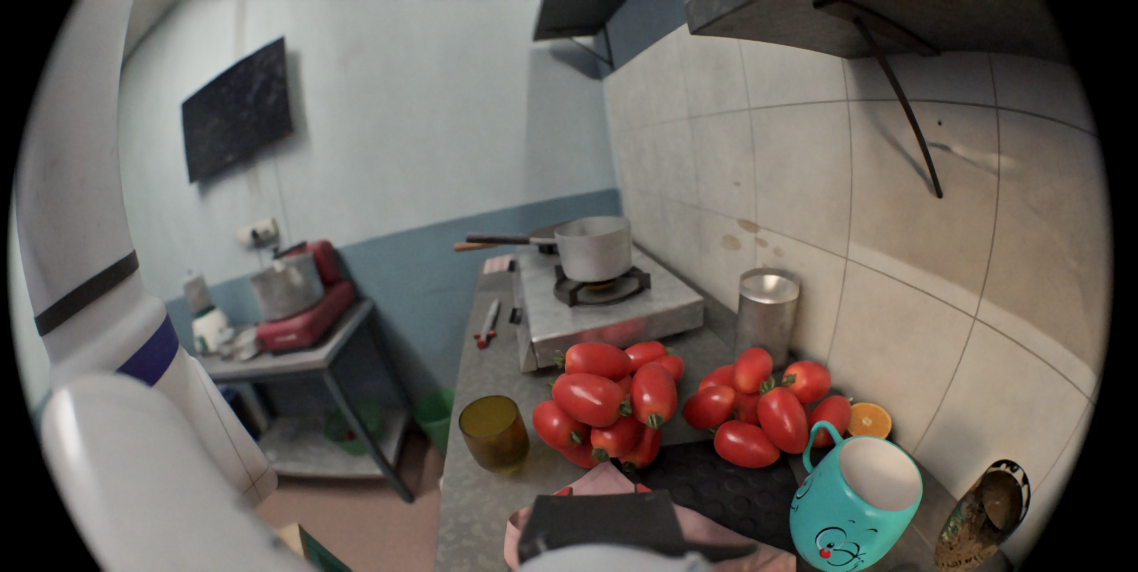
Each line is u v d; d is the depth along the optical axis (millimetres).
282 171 1065
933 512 132
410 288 1306
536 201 1287
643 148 943
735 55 450
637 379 344
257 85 874
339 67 994
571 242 607
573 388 322
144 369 94
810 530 164
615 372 365
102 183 65
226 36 789
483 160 1208
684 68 612
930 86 159
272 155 1034
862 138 274
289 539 237
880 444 191
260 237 1085
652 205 980
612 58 997
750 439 302
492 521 311
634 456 334
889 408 268
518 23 1068
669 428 410
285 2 830
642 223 1096
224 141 902
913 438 219
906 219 237
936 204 193
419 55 1046
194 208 990
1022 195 82
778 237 476
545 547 119
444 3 995
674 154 769
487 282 1069
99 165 59
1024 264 87
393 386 1364
